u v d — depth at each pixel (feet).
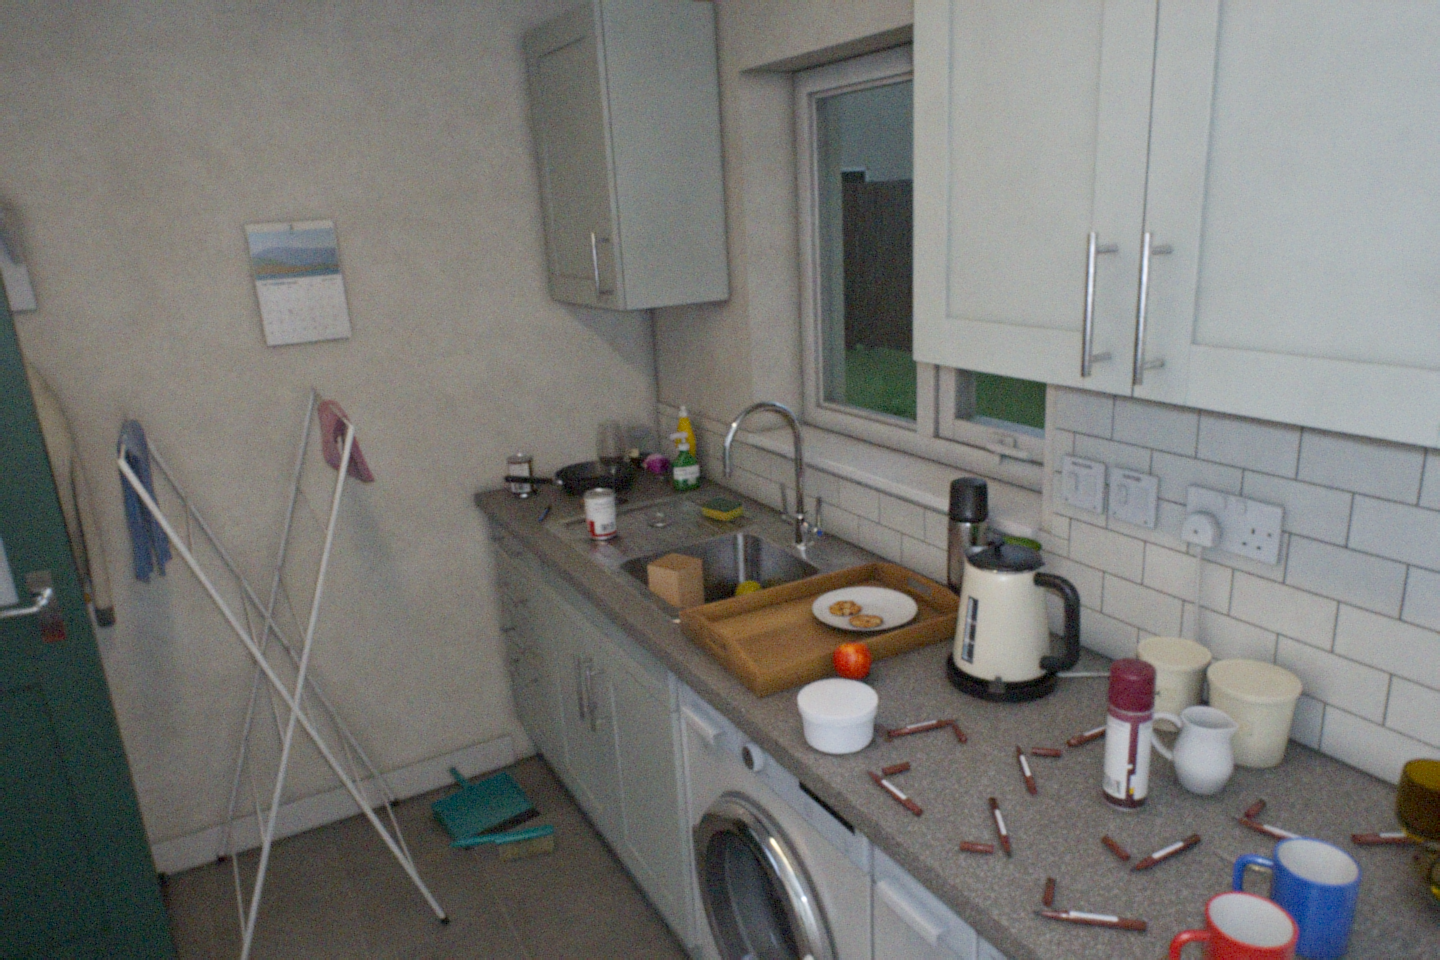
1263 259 3.302
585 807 8.618
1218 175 3.385
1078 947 3.458
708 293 8.423
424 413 9.099
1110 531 5.339
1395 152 2.896
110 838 6.876
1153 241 3.624
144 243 7.730
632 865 7.749
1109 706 4.136
